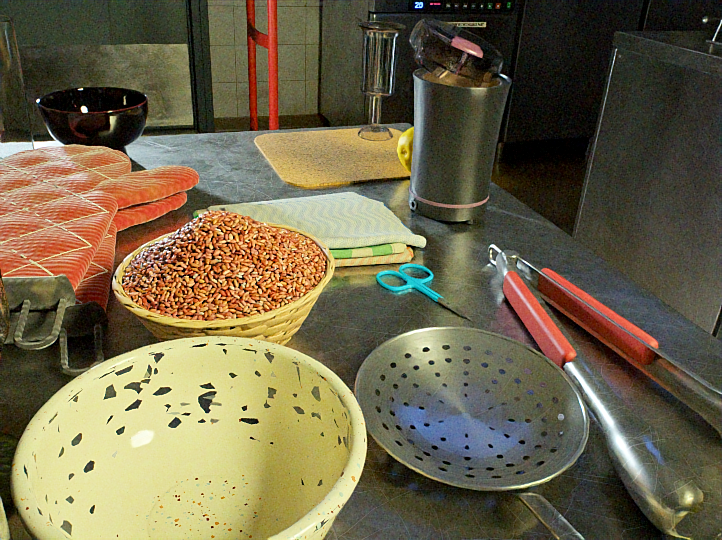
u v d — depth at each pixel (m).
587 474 0.384
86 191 0.603
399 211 0.711
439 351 0.458
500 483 0.357
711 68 1.602
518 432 0.407
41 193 0.585
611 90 1.931
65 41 3.464
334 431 0.354
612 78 1.922
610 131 1.955
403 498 0.361
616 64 1.900
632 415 0.384
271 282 0.423
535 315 0.492
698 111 1.652
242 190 0.742
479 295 0.560
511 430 0.408
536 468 0.372
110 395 0.360
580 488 0.374
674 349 0.503
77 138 0.739
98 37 3.507
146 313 0.405
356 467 0.298
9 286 0.449
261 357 0.379
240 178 0.774
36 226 0.531
